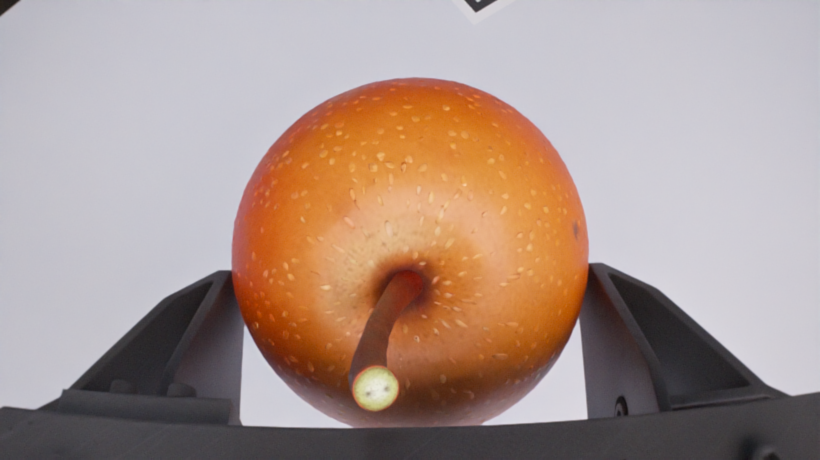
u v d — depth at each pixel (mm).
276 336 113
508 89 438
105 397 73
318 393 116
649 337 126
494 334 111
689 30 446
